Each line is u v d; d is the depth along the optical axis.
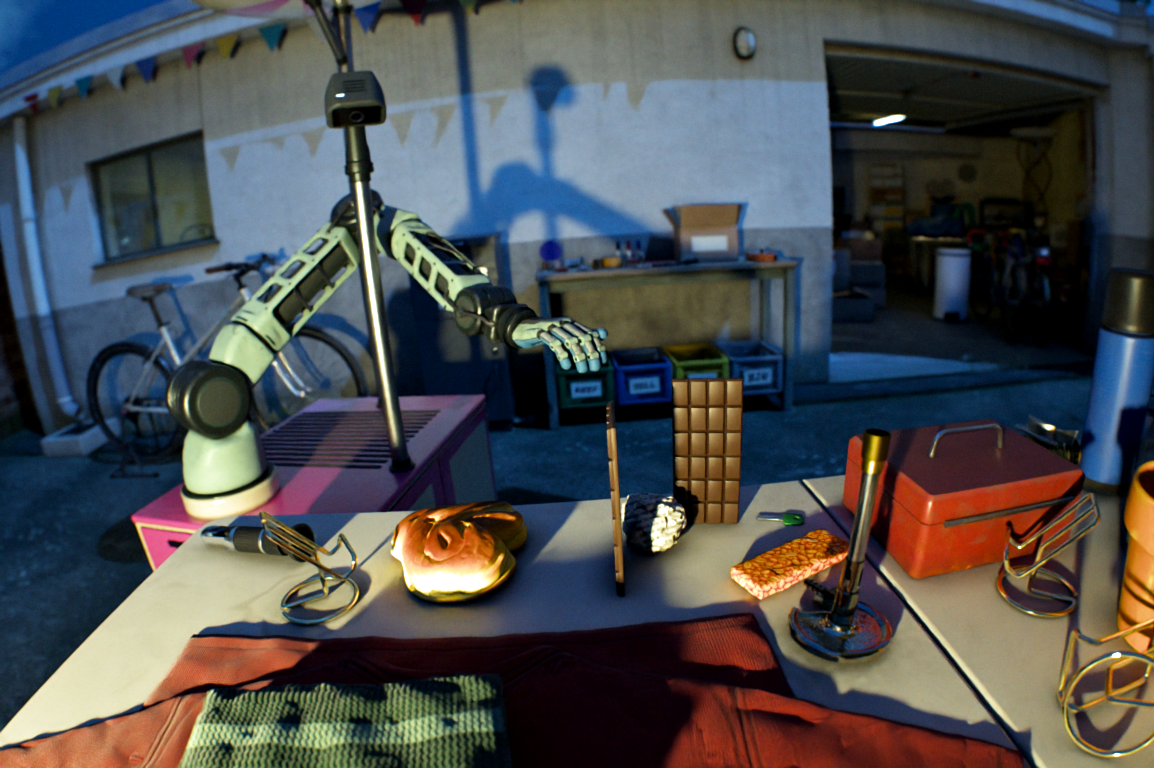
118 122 2.881
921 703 0.320
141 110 2.868
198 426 0.874
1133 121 2.723
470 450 1.386
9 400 3.669
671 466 2.448
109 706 0.349
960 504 0.425
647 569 0.523
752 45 2.743
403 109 2.932
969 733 0.285
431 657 0.418
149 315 3.249
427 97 2.915
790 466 2.328
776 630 0.420
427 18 2.783
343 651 0.427
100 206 3.108
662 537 0.531
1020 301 3.808
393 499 0.976
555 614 0.471
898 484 0.473
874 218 8.285
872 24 2.755
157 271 3.168
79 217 3.046
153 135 2.919
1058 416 2.465
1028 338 4.061
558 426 2.979
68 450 3.061
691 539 0.566
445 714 0.309
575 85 2.903
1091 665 0.244
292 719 0.302
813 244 3.147
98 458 3.027
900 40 2.774
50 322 3.158
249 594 0.511
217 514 0.904
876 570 0.481
